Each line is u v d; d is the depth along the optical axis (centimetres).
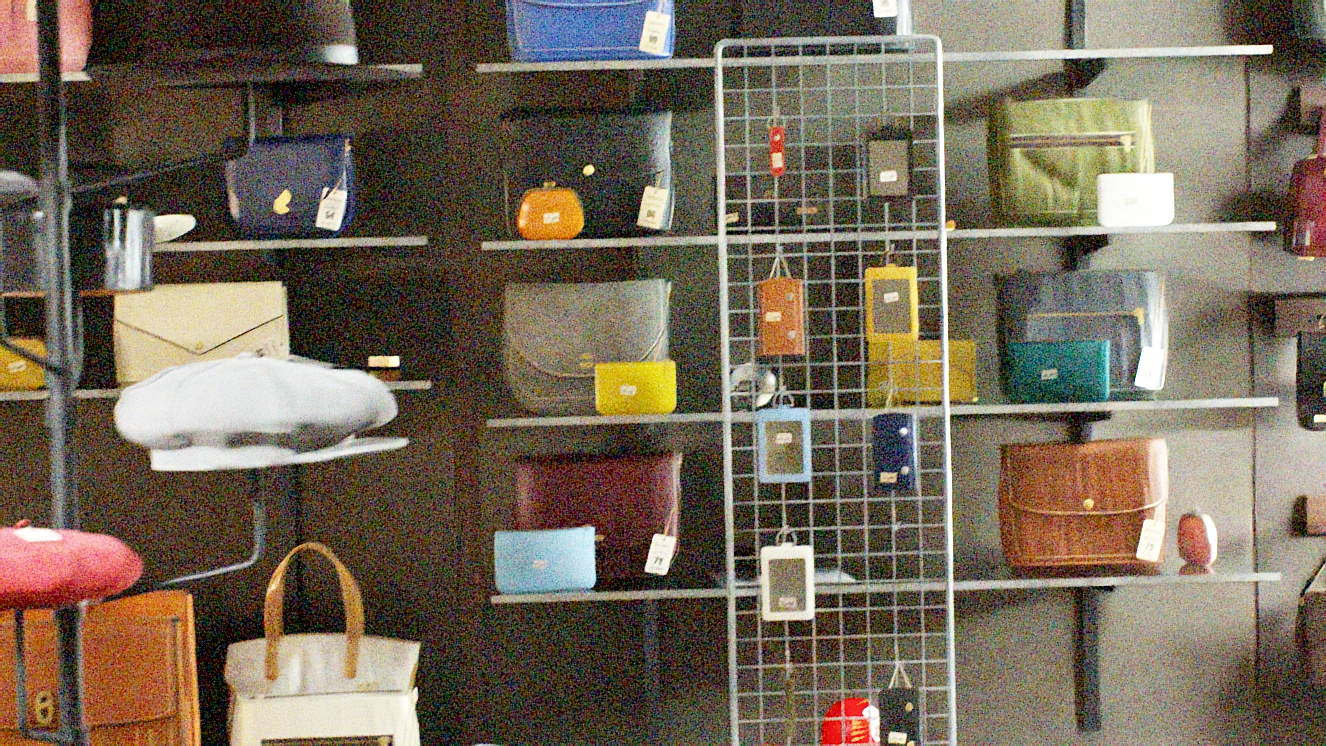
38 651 430.9
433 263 474.9
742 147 475.7
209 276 473.8
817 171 444.7
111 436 474.3
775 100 475.6
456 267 475.4
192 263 473.6
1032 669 480.7
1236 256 479.0
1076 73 476.2
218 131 472.9
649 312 457.5
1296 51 478.0
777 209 445.1
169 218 452.6
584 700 478.5
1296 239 468.1
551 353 457.8
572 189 456.9
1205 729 482.0
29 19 449.9
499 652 477.7
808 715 479.8
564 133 456.5
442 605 477.1
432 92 473.7
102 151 472.4
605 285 458.2
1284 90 478.2
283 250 473.2
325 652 456.4
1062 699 481.0
